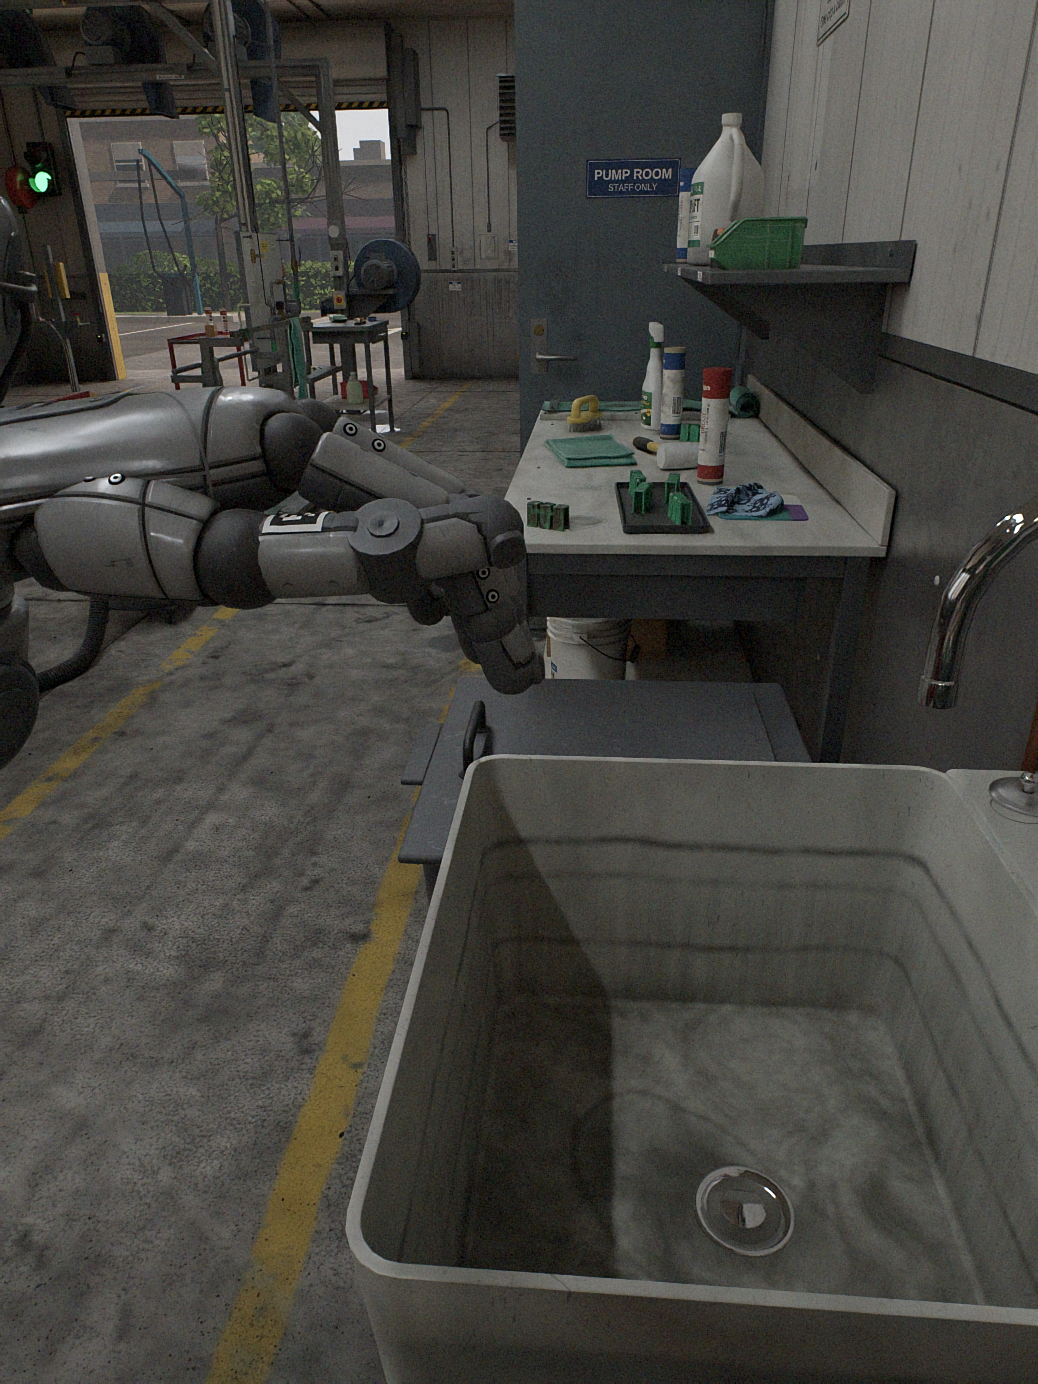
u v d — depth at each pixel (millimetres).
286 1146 1551
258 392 222
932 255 1353
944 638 591
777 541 1551
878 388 1603
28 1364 1250
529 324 3176
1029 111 1051
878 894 1002
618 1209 847
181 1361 1250
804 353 2199
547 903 1041
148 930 2057
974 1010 831
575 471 2075
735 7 2764
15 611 635
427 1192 681
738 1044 1022
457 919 836
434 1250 699
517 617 254
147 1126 1591
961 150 1251
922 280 1393
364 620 3800
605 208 3012
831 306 1570
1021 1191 727
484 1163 892
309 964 1951
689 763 963
